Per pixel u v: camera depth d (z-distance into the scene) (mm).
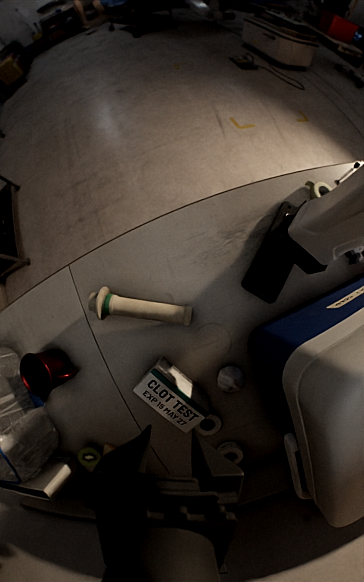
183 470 374
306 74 1095
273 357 216
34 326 392
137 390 299
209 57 1184
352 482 89
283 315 339
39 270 1346
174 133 1246
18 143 1371
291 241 205
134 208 1279
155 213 1270
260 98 1174
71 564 141
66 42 1339
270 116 1178
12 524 222
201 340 365
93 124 1295
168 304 343
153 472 380
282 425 260
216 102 1209
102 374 381
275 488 270
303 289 349
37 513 301
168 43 1207
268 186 349
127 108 1269
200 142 1233
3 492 377
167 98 1240
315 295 347
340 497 91
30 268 1353
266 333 285
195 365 367
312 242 180
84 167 1304
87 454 358
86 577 113
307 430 134
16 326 398
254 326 358
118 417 381
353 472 89
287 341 208
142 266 370
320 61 1036
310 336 184
